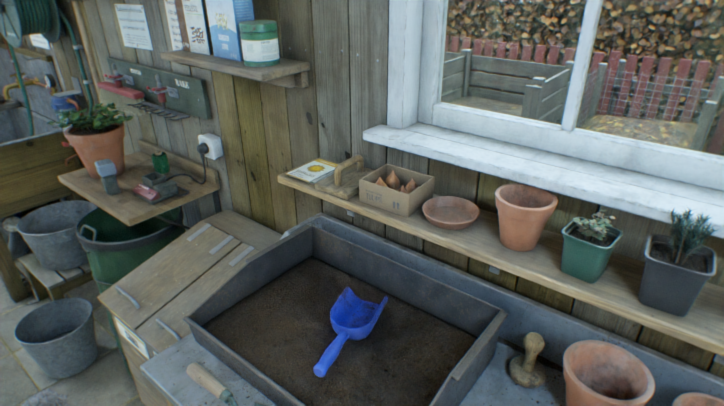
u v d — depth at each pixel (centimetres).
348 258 123.5
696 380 83.8
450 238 90.5
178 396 95.2
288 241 123.0
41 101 258.6
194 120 166.5
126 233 196.2
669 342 88.1
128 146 211.4
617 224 86.0
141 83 177.4
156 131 188.5
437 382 92.8
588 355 89.8
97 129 175.0
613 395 89.3
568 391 85.6
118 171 177.5
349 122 119.1
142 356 141.5
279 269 123.4
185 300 132.5
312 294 117.0
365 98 112.6
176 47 156.0
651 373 88.7
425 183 100.0
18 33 192.1
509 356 104.1
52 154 243.7
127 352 151.2
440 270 113.3
